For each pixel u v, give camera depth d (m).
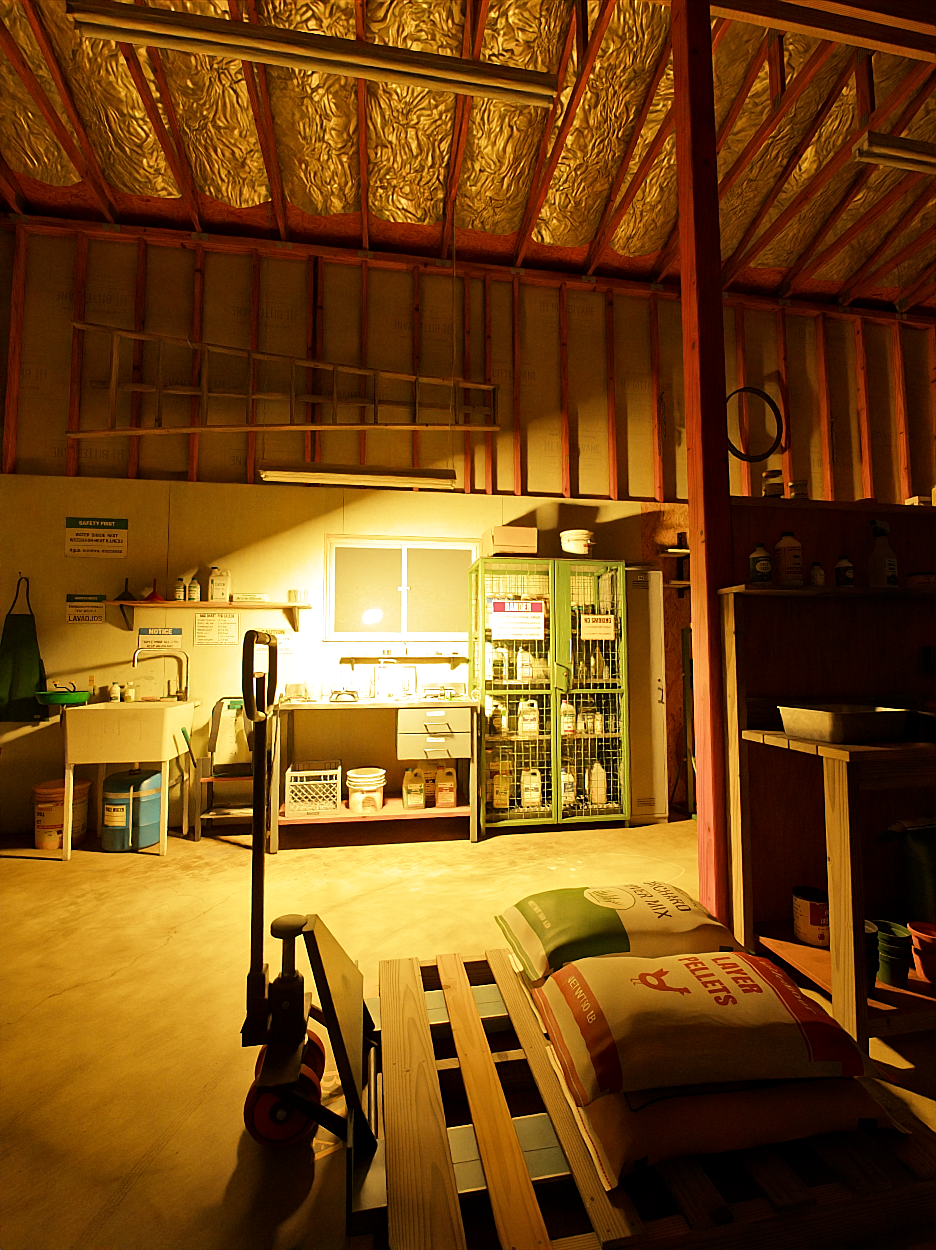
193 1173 1.209
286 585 3.924
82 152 3.577
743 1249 1.011
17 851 3.256
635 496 4.495
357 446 4.156
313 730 3.892
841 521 2.261
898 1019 1.553
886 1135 1.180
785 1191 1.057
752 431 4.707
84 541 3.726
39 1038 1.642
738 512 2.188
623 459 4.498
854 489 4.835
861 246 4.377
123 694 3.710
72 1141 1.288
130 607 3.695
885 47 2.593
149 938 2.242
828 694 2.202
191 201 3.740
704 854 2.147
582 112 3.500
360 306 4.227
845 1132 1.246
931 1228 1.079
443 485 3.611
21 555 3.662
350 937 2.253
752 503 2.192
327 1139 1.298
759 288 4.807
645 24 3.121
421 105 3.444
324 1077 1.493
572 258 4.473
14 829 3.555
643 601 3.863
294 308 4.145
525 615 3.650
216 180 3.742
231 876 2.888
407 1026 1.551
